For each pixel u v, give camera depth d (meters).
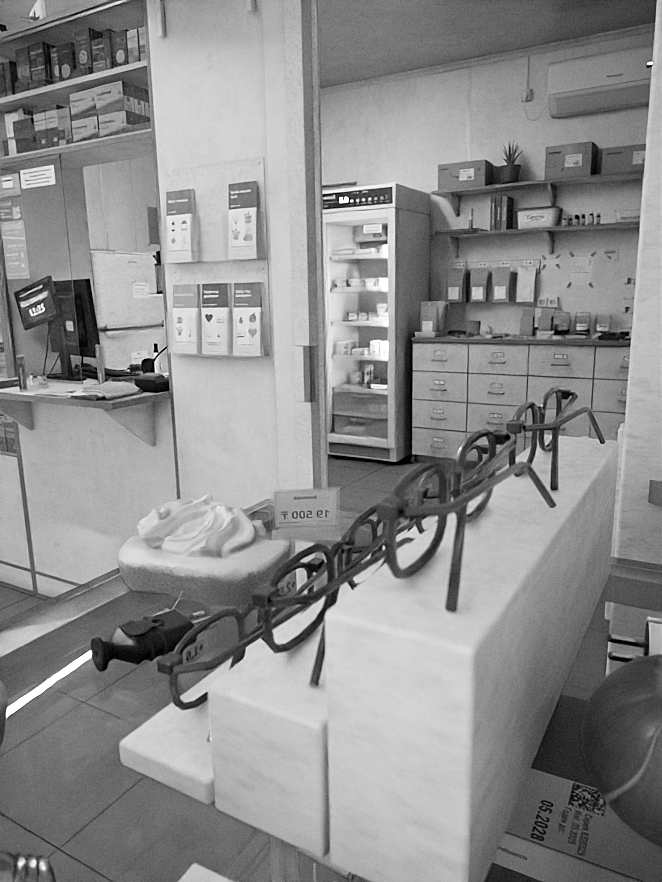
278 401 1.933
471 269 4.703
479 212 4.694
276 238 1.831
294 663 0.276
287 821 0.253
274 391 1.970
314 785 0.242
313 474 1.916
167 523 0.480
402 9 3.701
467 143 4.641
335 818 0.240
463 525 0.238
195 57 1.888
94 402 2.018
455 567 0.228
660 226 0.522
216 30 1.837
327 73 4.754
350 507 3.815
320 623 0.303
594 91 4.026
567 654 0.352
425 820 0.220
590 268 4.397
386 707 0.219
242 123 1.851
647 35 3.995
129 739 0.300
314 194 1.788
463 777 0.209
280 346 1.893
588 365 4.043
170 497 2.277
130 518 2.401
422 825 0.221
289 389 1.905
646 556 0.575
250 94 1.821
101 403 2.003
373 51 4.337
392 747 0.221
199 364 2.098
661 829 0.228
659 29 0.498
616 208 4.254
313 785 0.242
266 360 1.963
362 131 5.019
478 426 4.470
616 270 4.322
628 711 0.244
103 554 2.518
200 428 2.147
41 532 2.691
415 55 4.426
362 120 5.002
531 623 0.266
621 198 4.229
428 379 4.588
